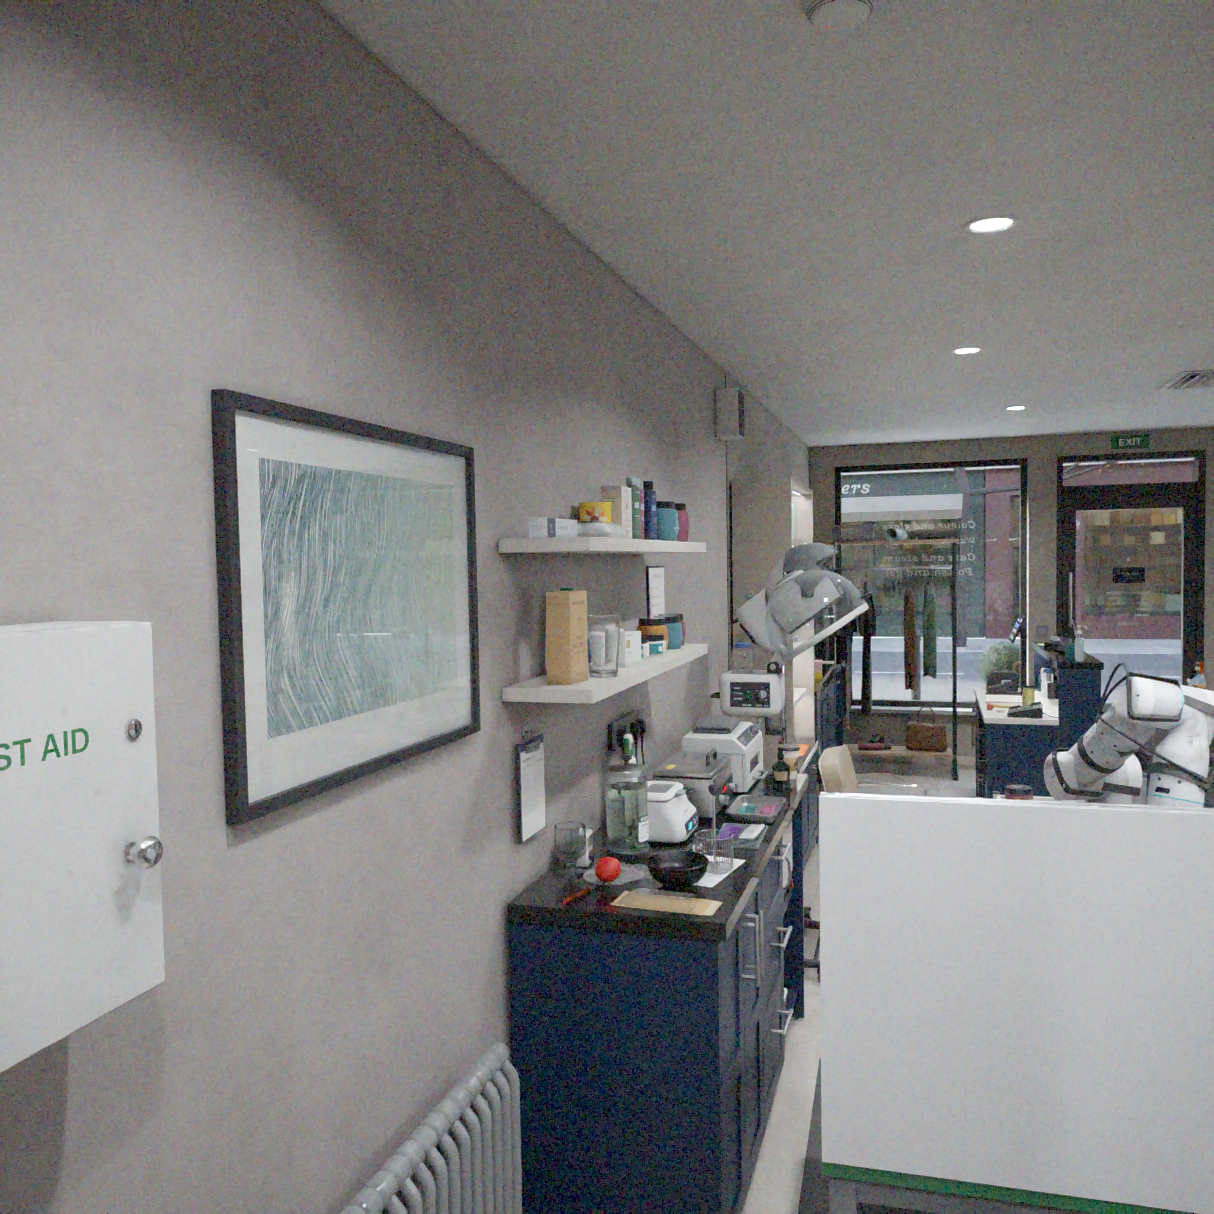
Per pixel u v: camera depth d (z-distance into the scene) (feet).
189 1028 4.431
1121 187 8.309
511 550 7.581
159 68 4.274
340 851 5.571
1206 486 24.632
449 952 6.833
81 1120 3.866
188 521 4.434
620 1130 7.498
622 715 10.705
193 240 4.469
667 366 12.596
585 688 7.521
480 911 7.306
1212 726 7.095
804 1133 9.766
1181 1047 4.716
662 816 9.100
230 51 4.710
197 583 4.487
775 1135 9.741
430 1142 5.752
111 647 3.455
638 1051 7.424
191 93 4.459
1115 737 7.573
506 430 7.781
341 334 5.595
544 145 7.268
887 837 5.024
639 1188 7.475
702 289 11.217
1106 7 5.561
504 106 6.637
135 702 3.559
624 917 7.371
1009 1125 4.937
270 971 4.977
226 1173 4.661
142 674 3.591
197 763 4.484
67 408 3.812
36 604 3.677
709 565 14.979
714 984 7.227
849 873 5.082
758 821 9.803
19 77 3.615
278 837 5.041
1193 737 7.062
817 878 17.522
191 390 4.454
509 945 7.809
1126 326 13.430
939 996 4.995
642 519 9.983
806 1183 8.967
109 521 4.006
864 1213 7.434
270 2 4.998
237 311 4.753
